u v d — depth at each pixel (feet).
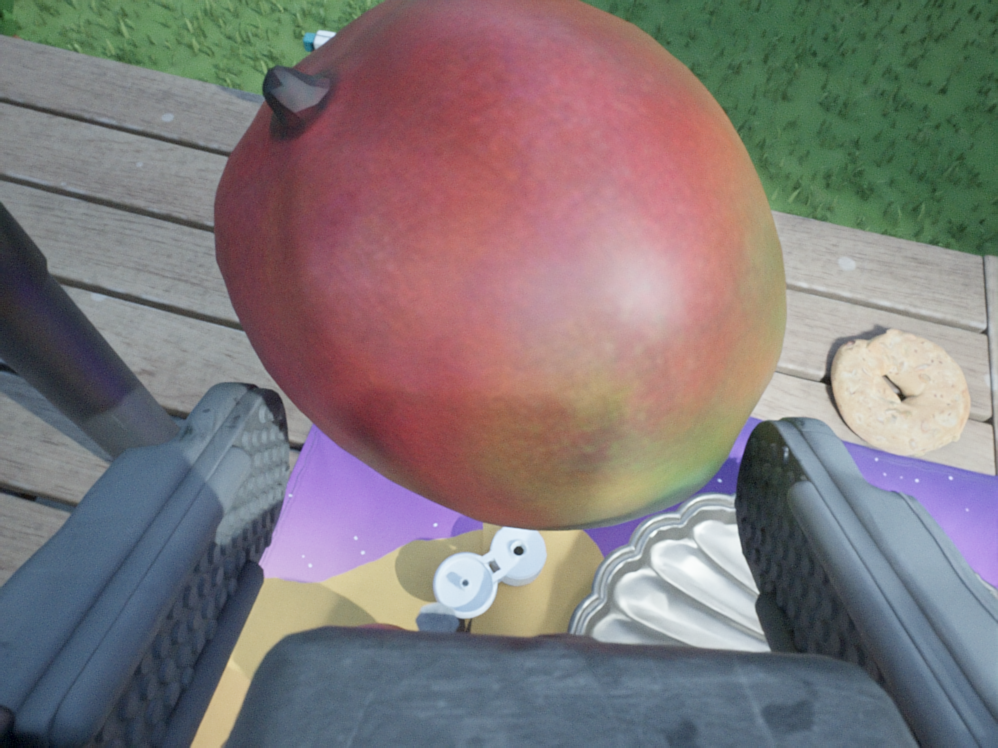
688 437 0.326
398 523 1.523
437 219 0.277
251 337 0.370
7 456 1.568
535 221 0.273
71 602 0.254
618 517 0.387
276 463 0.432
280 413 0.426
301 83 0.319
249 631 1.411
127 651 0.247
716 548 1.401
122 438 1.273
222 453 0.347
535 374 0.284
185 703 0.309
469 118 0.281
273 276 0.322
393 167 0.287
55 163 1.971
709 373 0.305
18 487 1.547
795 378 1.731
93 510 0.301
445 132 0.283
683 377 0.298
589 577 1.483
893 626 0.273
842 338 1.788
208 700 0.320
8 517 1.505
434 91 0.288
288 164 0.322
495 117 0.279
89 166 1.970
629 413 0.299
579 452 0.309
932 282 1.880
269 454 0.409
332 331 0.301
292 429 1.621
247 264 0.341
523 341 0.279
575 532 1.527
